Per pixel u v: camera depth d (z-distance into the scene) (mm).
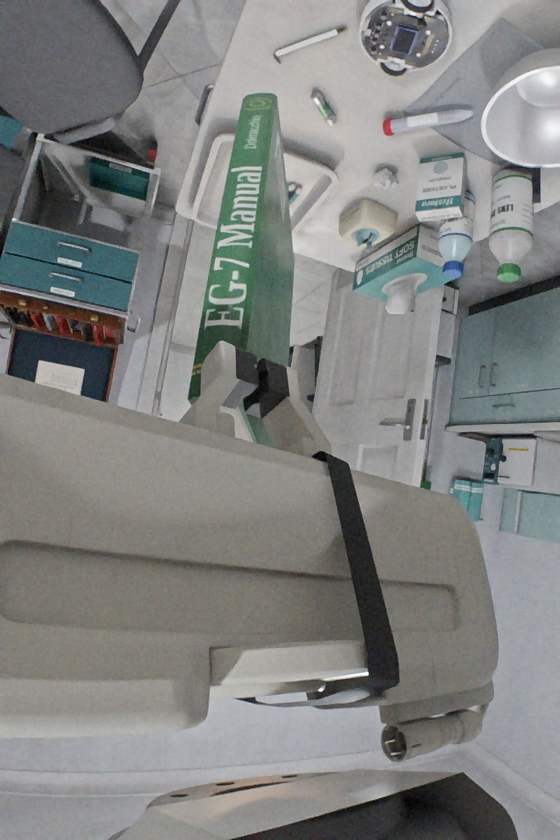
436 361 2587
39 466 93
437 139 602
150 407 2244
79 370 2053
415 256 817
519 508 2944
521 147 525
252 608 110
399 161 664
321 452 155
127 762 2132
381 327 2136
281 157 293
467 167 648
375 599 117
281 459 137
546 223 1934
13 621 79
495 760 2664
